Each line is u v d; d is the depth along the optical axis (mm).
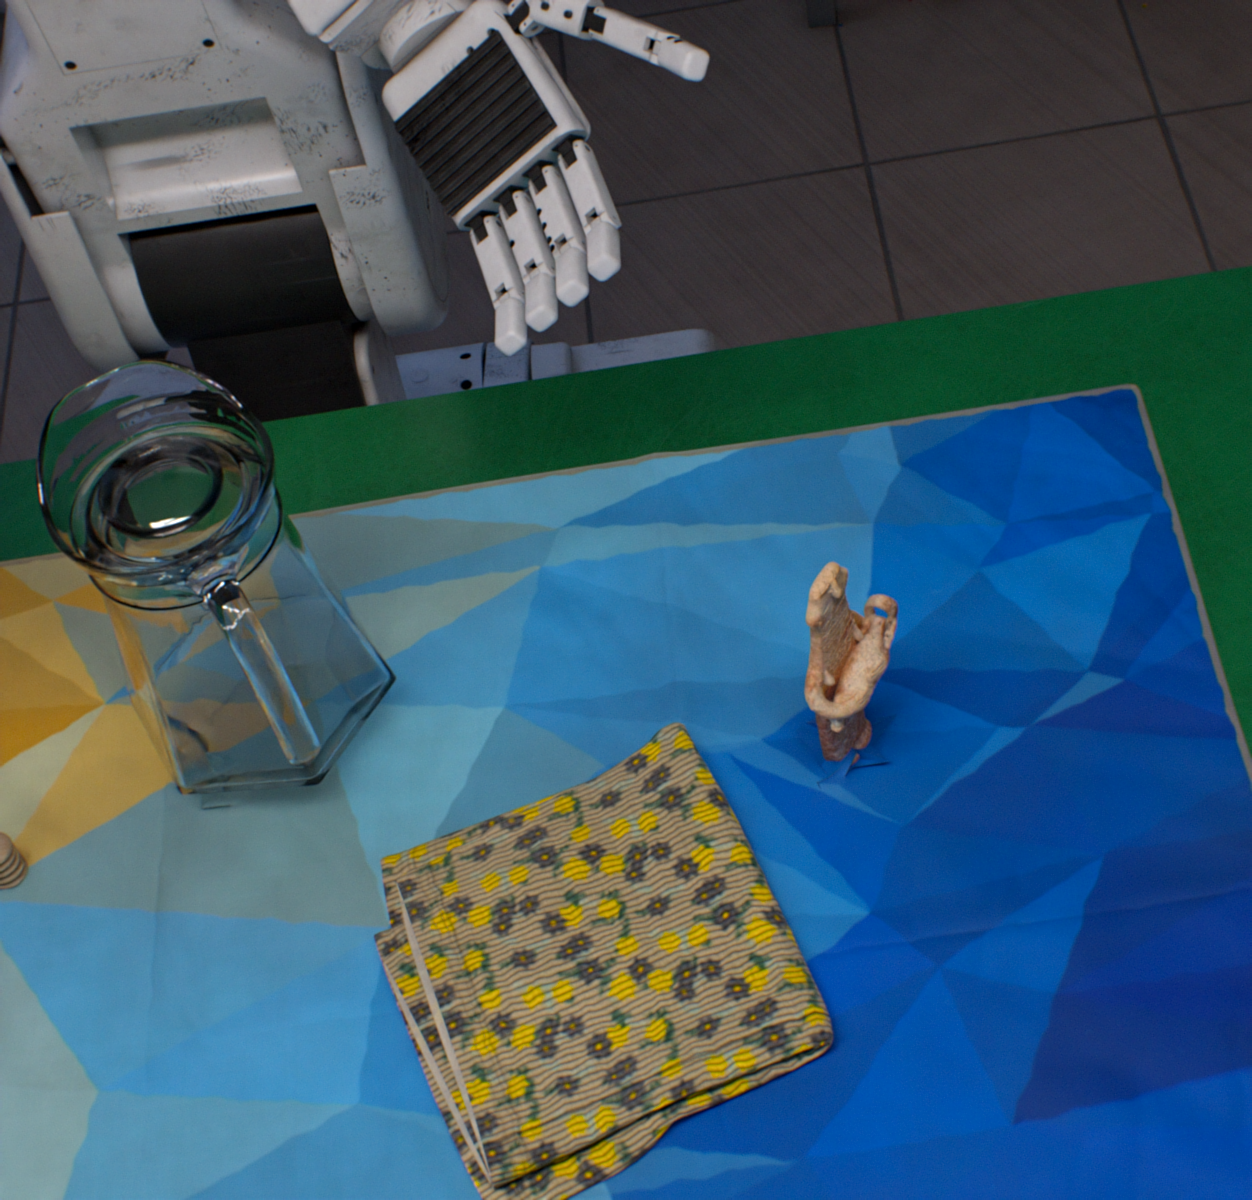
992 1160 968
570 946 1045
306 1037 1051
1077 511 1177
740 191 2554
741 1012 1012
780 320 2421
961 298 2402
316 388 1375
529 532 1223
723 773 1108
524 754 1134
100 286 1284
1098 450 1200
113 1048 1063
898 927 1042
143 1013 1074
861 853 1070
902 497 1200
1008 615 1143
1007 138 2544
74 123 1195
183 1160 1024
